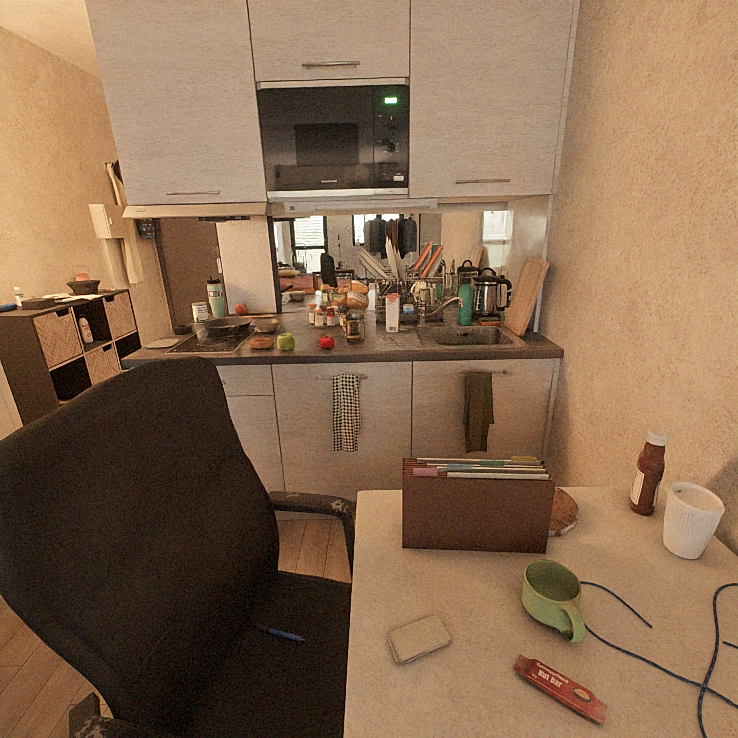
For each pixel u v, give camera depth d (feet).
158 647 2.420
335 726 2.598
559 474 5.770
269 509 3.563
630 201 4.059
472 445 5.765
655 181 3.697
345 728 1.900
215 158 5.534
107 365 9.467
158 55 5.145
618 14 4.197
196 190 5.671
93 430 2.314
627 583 2.614
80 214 10.329
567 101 5.292
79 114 10.378
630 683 2.054
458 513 2.803
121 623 2.256
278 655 3.056
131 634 2.288
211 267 13.891
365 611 2.469
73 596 2.098
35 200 8.964
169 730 2.423
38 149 9.077
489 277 7.047
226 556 3.053
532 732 1.868
